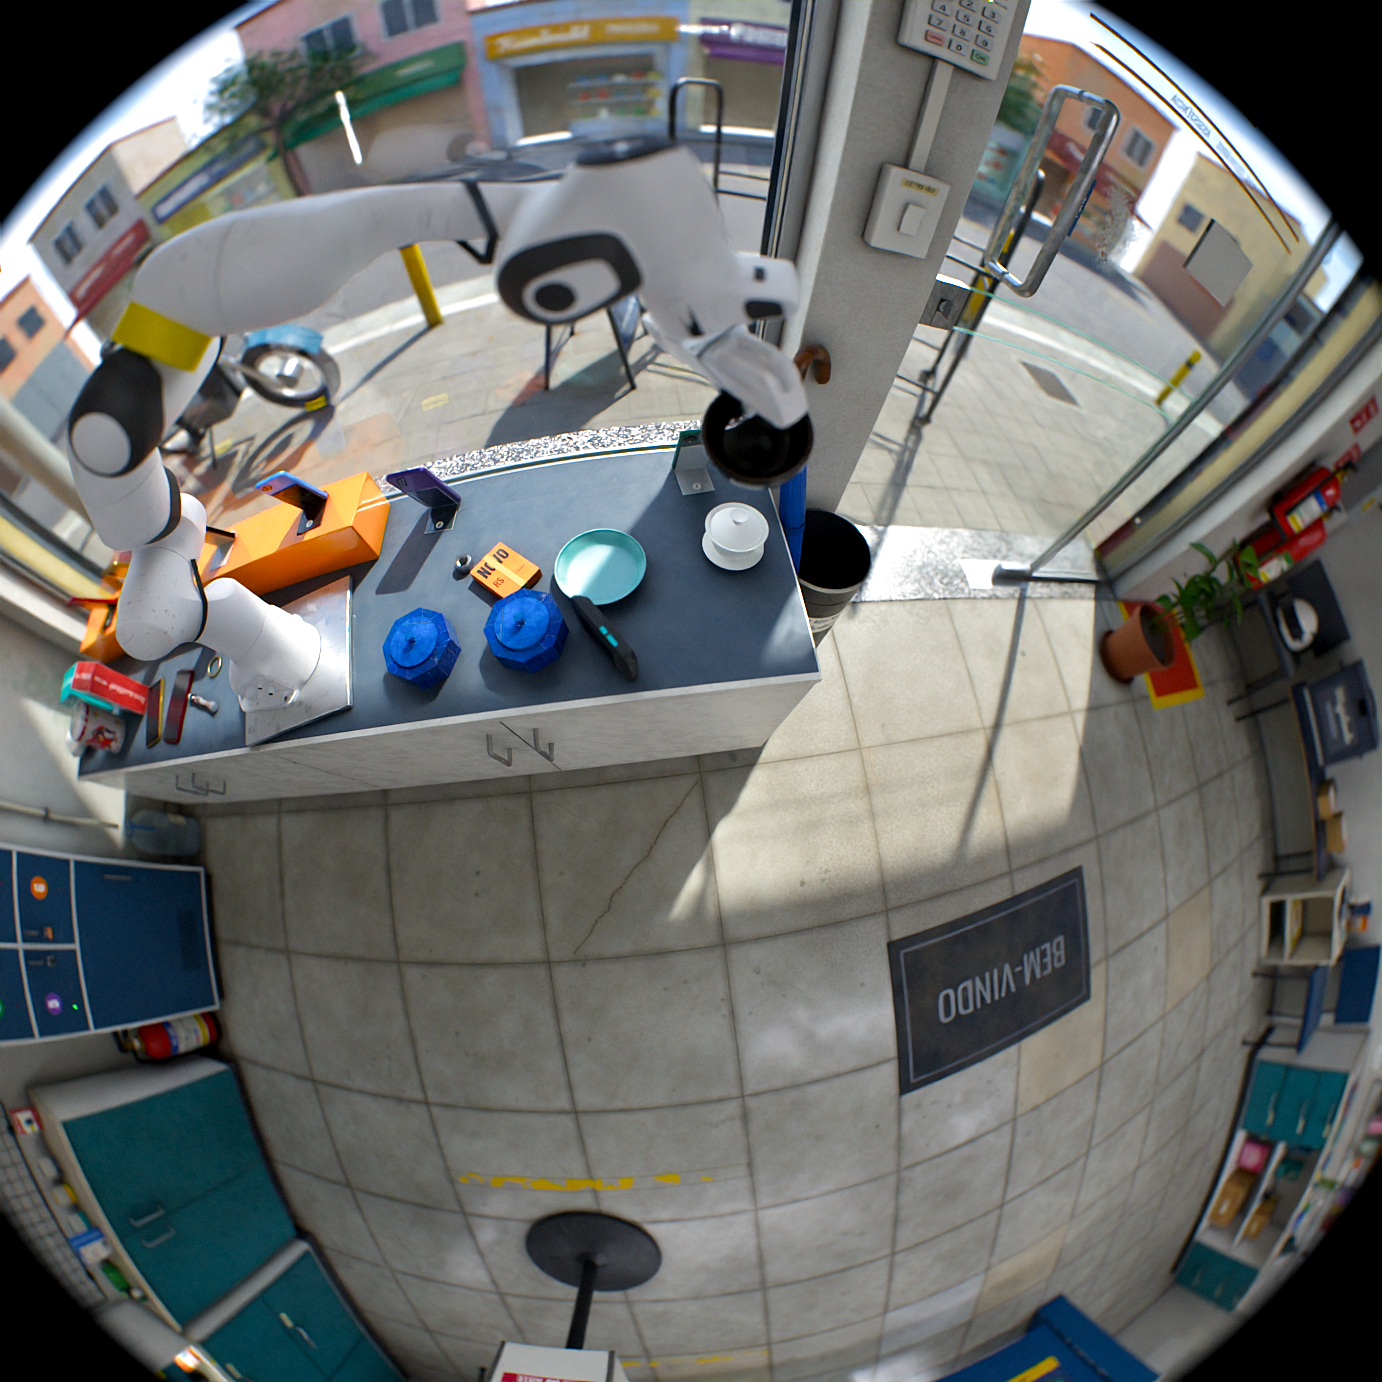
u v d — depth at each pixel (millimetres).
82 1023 358
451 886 1134
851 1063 1010
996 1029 1009
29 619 438
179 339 135
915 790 1214
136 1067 545
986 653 1332
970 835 1178
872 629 1343
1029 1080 948
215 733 664
